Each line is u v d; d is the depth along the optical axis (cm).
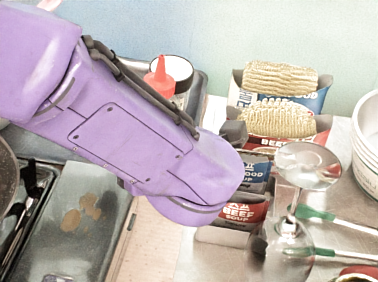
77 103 46.3
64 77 43.9
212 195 60.3
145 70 115.9
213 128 108.8
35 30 41.5
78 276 75.0
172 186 59.0
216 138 64.8
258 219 90.2
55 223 79.8
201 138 61.3
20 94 42.2
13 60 41.1
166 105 56.4
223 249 92.1
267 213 97.2
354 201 100.8
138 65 115.9
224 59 265.0
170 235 92.2
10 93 41.7
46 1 93.4
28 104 42.9
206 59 264.0
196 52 155.5
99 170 86.4
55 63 42.5
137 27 135.7
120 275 87.0
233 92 104.7
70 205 81.9
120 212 82.1
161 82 91.0
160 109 54.9
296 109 95.7
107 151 51.6
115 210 82.1
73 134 48.4
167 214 61.9
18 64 41.4
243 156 94.6
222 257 91.1
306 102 104.1
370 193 100.6
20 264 75.5
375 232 96.1
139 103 50.6
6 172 77.4
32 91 42.4
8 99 41.8
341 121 113.4
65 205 81.9
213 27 279.8
